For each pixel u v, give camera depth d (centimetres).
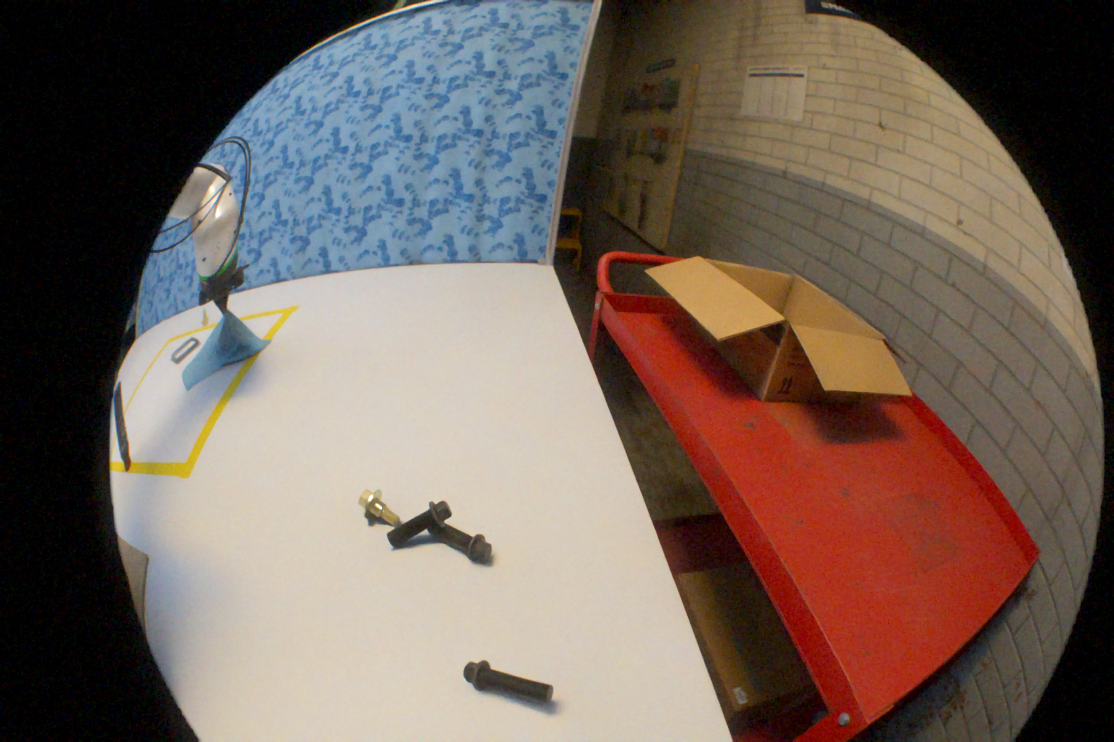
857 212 97.1
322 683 28.8
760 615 91.9
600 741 31.0
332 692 28.6
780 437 64.8
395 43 63.7
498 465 54.8
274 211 86.5
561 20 73.3
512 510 49.5
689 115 177.9
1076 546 34.1
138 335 72.5
